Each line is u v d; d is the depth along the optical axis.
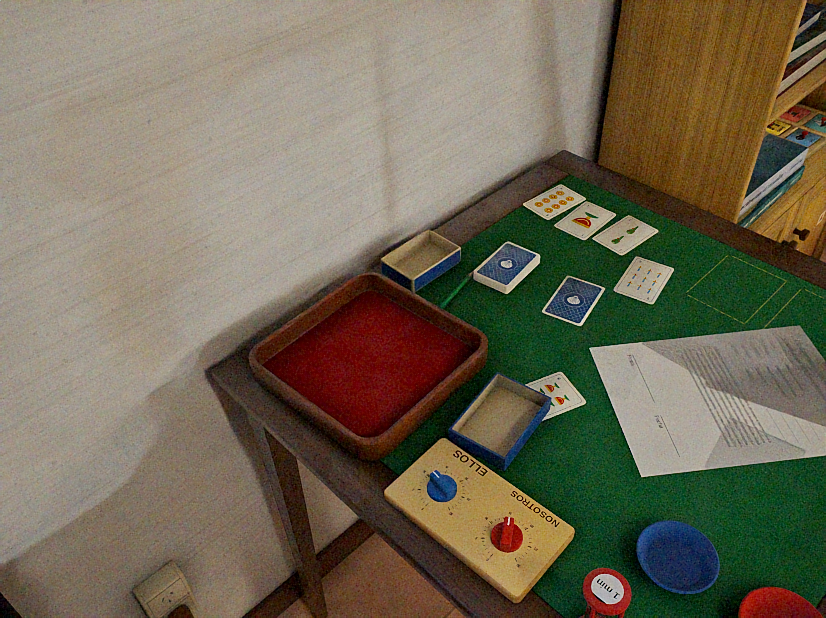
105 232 0.827
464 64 1.121
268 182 0.959
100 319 0.876
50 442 0.909
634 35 1.317
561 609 0.745
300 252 1.062
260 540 1.342
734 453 0.875
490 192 1.336
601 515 0.822
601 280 1.113
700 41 1.234
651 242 1.176
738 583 0.758
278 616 1.499
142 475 1.049
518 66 1.218
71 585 1.053
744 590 0.753
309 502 1.399
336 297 1.062
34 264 0.785
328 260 1.113
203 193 0.895
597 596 0.652
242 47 0.838
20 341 0.816
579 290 1.098
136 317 0.912
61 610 1.063
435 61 1.073
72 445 0.936
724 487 0.842
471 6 1.071
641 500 0.834
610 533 0.805
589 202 1.262
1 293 0.775
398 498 0.830
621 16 1.317
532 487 0.851
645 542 0.779
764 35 1.155
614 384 0.960
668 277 1.112
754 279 1.103
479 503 0.822
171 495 1.113
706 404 0.931
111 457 0.992
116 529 1.064
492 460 0.869
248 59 0.851
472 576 0.774
